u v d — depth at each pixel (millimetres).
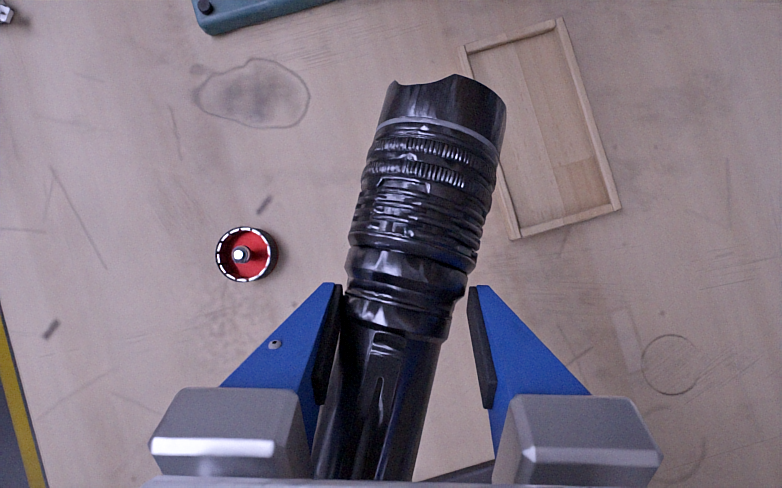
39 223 370
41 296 368
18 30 375
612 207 350
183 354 366
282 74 373
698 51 374
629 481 61
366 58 374
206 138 372
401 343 93
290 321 91
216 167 371
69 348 366
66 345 366
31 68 374
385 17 375
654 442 61
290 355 80
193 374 366
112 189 370
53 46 374
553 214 357
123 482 363
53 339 367
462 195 99
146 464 363
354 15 375
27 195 370
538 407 65
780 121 372
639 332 366
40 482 1248
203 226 369
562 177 358
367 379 91
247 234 365
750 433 364
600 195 358
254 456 59
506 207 350
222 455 60
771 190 370
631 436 61
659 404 365
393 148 101
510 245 369
